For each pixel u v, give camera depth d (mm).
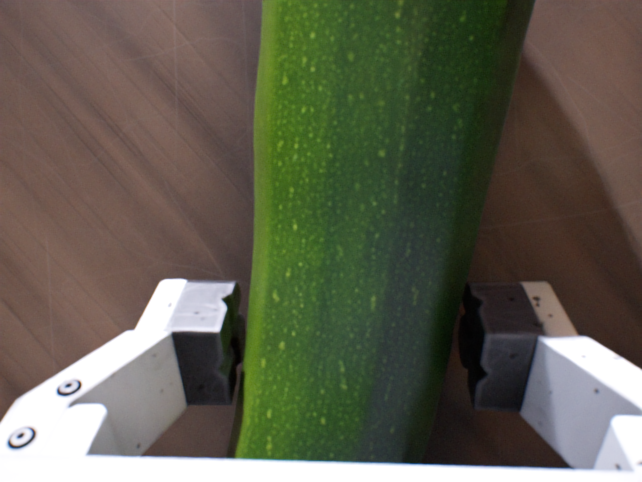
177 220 122
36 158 122
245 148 122
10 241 122
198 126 122
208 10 123
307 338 85
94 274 122
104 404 81
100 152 122
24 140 122
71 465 58
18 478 56
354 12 78
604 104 123
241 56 123
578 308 123
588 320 123
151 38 122
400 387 86
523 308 91
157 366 89
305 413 85
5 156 122
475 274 123
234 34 123
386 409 86
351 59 79
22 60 122
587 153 123
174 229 122
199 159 122
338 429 84
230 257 122
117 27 122
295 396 86
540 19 123
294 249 86
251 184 122
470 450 122
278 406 88
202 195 122
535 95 123
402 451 89
